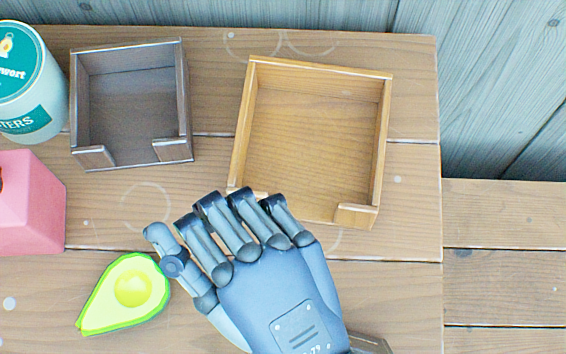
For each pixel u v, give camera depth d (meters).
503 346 1.145
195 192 0.808
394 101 0.838
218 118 0.834
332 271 0.781
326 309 0.483
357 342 0.668
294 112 0.826
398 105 0.837
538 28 0.913
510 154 1.365
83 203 0.805
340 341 0.485
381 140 0.744
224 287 0.462
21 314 0.769
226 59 0.856
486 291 1.172
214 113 0.835
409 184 0.809
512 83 1.072
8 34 0.745
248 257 0.463
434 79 0.846
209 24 0.944
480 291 1.172
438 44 0.970
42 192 0.721
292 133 0.819
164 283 0.743
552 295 1.169
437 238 0.790
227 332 0.476
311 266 0.482
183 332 0.763
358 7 0.890
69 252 0.789
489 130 1.255
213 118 0.834
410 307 0.769
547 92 1.095
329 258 0.788
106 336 0.762
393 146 0.822
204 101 0.840
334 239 0.791
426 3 0.861
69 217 0.800
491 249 1.205
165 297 0.740
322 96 0.832
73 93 0.773
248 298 0.460
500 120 1.210
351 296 0.773
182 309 0.770
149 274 0.746
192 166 0.817
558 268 1.182
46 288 0.777
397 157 0.818
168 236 0.470
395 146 0.822
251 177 0.804
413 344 0.757
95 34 0.867
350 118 0.824
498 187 1.224
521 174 1.453
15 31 0.746
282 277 0.465
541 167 1.428
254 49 0.859
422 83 0.845
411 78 0.847
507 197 1.219
